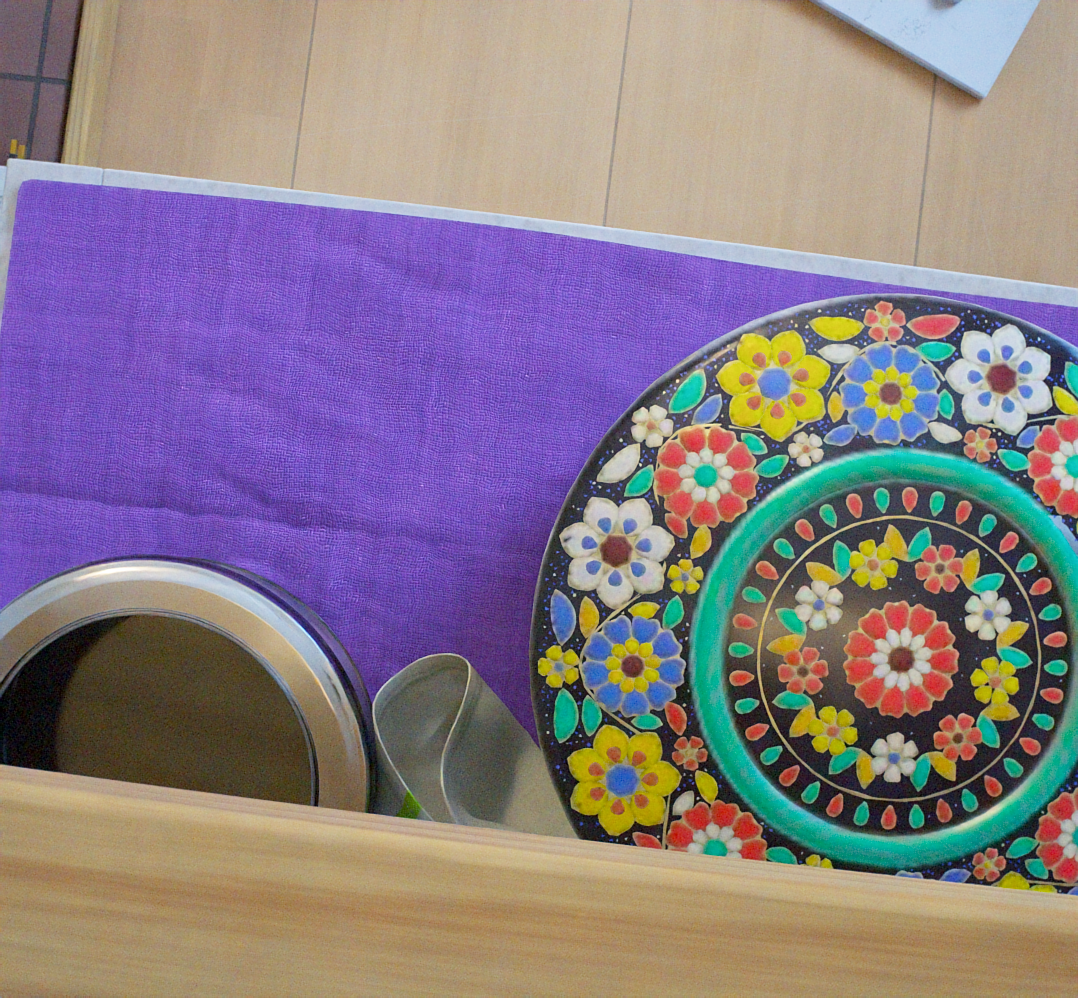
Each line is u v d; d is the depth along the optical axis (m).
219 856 0.346
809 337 0.679
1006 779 0.669
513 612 0.745
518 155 1.516
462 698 0.737
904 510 0.669
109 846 0.346
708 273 0.745
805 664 0.667
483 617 0.745
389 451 0.745
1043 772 0.668
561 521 0.682
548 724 0.681
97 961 0.346
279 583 0.745
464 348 0.745
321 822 0.349
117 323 0.745
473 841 0.349
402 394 0.745
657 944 0.346
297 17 1.516
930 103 1.516
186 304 0.745
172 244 0.745
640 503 0.676
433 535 0.745
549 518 0.745
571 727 0.678
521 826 0.736
